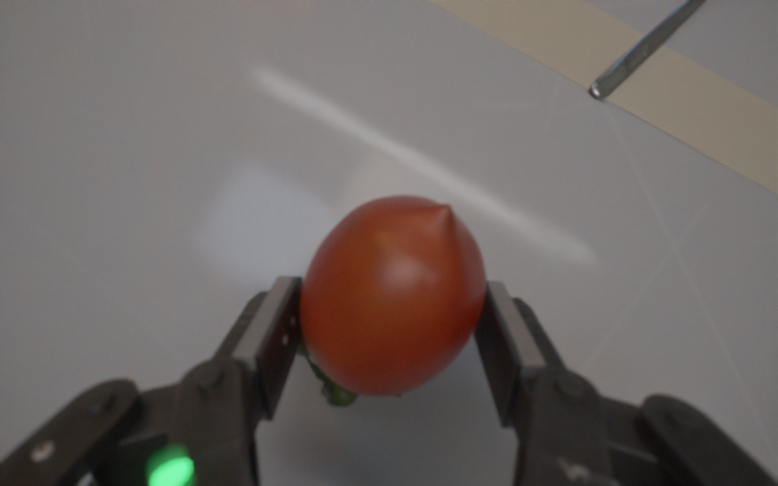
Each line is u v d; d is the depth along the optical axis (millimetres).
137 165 147
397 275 80
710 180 153
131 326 143
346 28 153
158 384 142
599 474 54
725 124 155
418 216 85
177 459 55
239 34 152
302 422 142
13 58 148
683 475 57
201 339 143
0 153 146
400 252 81
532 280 148
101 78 149
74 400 65
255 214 147
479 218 149
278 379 90
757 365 149
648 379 147
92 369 141
